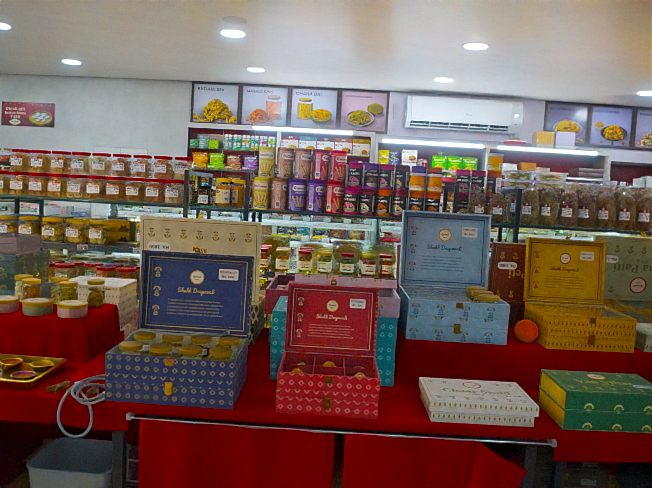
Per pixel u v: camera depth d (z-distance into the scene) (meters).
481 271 2.241
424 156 7.044
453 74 5.867
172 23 4.571
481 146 6.588
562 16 3.839
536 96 6.754
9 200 3.939
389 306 1.845
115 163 3.427
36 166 3.467
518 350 1.900
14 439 2.484
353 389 1.570
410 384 1.889
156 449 1.572
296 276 2.037
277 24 4.456
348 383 1.569
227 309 1.855
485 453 1.526
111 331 2.133
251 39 4.949
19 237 2.341
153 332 1.778
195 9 4.176
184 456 1.558
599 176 6.645
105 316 2.086
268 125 7.048
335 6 3.946
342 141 6.883
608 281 2.235
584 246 2.160
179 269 1.861
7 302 1.946
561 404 1.587
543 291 2.159
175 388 1.583
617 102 6.770
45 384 1.684
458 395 1.623
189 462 1.559
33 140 7.165
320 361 1.774
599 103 6.918
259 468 1.558
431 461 1.557
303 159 3.345
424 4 3.794
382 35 4.598
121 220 3.483
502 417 1.573
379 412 1.627
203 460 1.568
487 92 6.711
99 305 2.125
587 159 6.993
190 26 4.634
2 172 3.313
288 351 1.857
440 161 6.681
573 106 6.945
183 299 1.858
